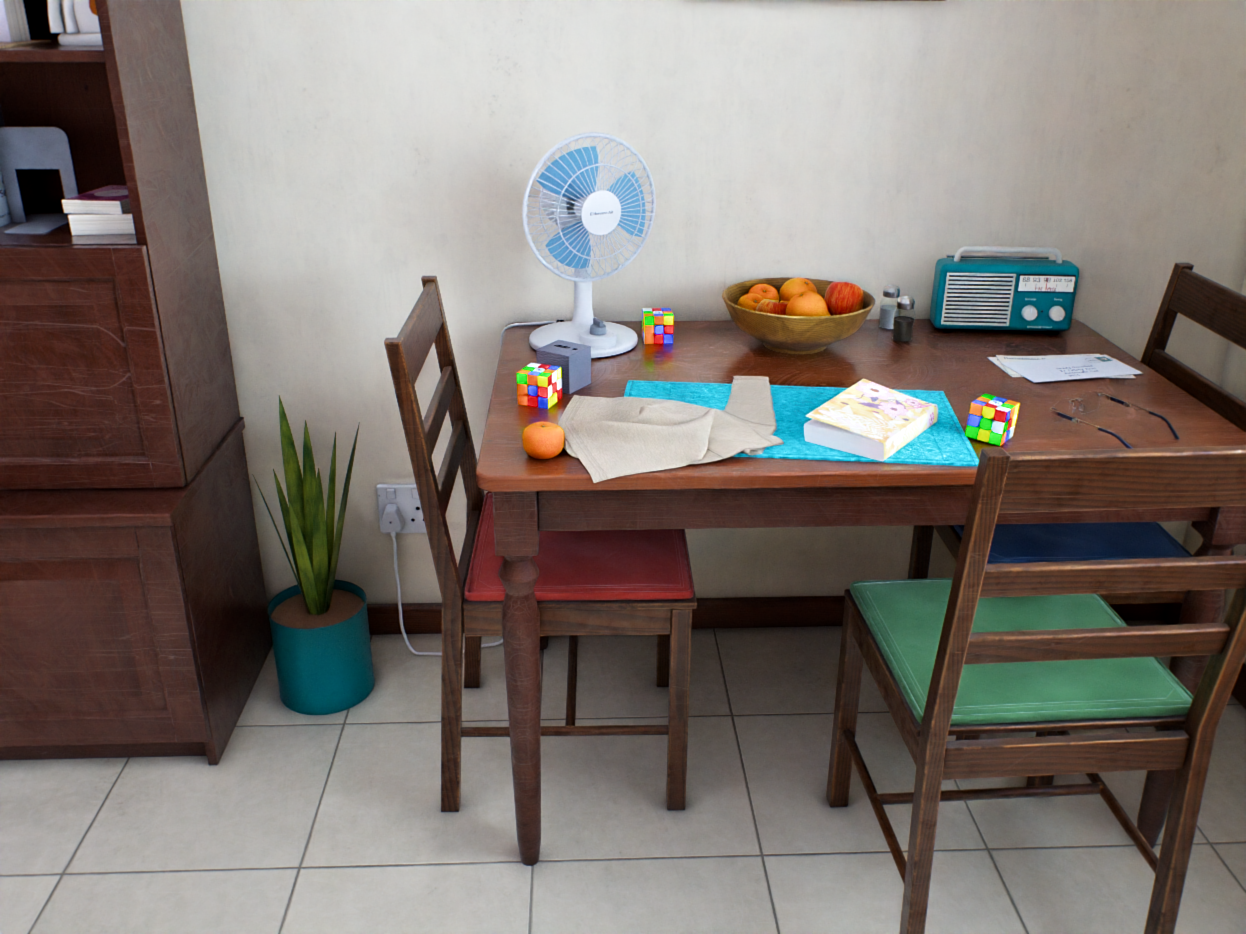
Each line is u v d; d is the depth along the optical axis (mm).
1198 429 1744
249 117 2120
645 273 2273
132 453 1960
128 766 2140
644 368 2007
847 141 2184
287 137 2138
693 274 2278
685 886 1862
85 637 1996
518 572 1663
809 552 2549
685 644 1887
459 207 2204
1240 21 2125
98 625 1988
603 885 1863
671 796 2017
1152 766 1565
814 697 2354
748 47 2107
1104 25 2117
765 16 2086
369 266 2244
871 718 2288
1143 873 1893
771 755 2178
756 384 1911
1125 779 2116
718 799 2060
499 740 2217
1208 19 2121
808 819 2012
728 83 2131
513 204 2206
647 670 2444
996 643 1436
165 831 1977
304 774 2120
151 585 1958
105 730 2077
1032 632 1443
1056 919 1799
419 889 1853
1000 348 2125
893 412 1705
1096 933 1773
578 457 1626
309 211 2195
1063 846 1951
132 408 1926
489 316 2296
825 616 2603
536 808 1854
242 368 2318
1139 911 1816
